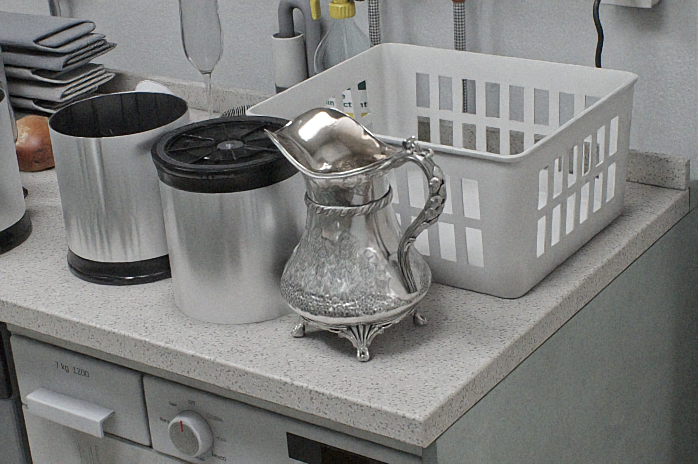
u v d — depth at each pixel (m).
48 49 2.133
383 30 2.108
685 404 1.931
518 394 1.510
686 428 1.951
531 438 1.555
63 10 2.479
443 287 1.603
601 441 1.716
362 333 1.461
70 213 1.668
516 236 1.526
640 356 1.770
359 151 1.490
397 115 1.907
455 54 1.826
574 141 1.584
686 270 1.848
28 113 2.208
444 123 1.971
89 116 1.740
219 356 1.495
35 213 1.890
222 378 1.494
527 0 1.953
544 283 1.593
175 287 1.594
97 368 1.685
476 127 1.842
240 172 1.486
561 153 1.563
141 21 2.383
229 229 1.514
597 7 1.760
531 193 1.524
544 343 1.541
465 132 1.954
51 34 2.192
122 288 1.662
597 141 1.749
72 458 1.788
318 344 1.503
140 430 1.682
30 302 1.646
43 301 1.646
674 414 1.903
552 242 1.683
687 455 1.973
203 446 1.601
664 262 1.781
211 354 1.500
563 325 1.574
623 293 1.693
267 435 1.558
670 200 1.775
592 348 1.647
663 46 1.863
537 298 1.561
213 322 1.564
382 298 1.435
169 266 1.676
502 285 1.558
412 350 1.476
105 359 1.675
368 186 1.421
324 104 1.792
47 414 1.731
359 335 1.461
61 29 2.197
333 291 1.436
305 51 2.207
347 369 1.450
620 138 1.688
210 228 1.517
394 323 1.533
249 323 1.558
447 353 1.465
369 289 1.433
